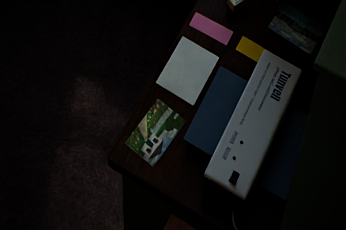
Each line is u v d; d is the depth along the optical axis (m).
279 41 1.930
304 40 1.933
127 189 1.817
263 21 1.960
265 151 1.690
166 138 1.777
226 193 1.656
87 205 2.560
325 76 1.214
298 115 1.787
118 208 2.559
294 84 1.781
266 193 1.718
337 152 1.312
